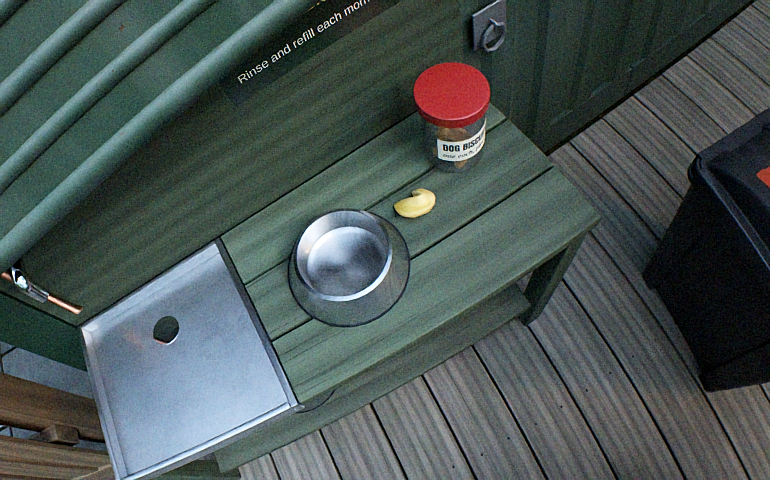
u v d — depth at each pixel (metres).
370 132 0.755
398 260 0.638
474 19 0.596
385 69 0.646
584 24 0.657
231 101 0.633
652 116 0.811
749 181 0.363
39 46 0.337
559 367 0.823
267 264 0.801
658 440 0.633
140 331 0.936
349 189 0.762
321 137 0.737
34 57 0.340
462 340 0.867
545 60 0.710
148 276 0.921
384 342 0.642
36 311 0.926
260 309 0.777
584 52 0.715
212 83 0.418
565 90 0.818
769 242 0.345
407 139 0.729
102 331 0.991
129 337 0.946
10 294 0.846
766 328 0.389
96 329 1.002
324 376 0.676
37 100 0.373
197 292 0.896
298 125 0.703
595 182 0.881
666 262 0.638
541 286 0.720
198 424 0.793
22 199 0.441
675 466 0.590
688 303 0.611
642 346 0.716
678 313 0.657
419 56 0.637
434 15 0.576
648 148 0.806
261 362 0.772
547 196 0.561
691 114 0.738
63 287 0.874
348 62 0.621
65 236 0.765
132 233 0.806
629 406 0.698
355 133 0.748
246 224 0.855
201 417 0.795
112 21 0.346
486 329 0.845
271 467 1.132
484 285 0.583
